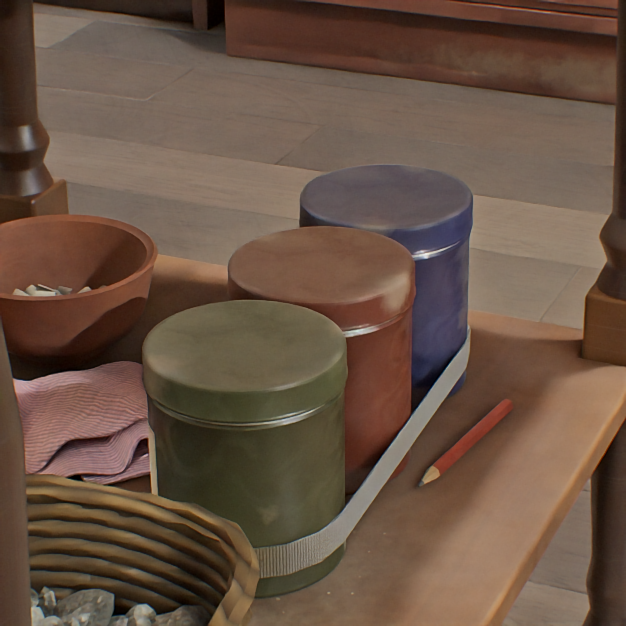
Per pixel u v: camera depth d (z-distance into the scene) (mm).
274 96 2134
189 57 2268
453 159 1948
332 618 847
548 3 2052
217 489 838
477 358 1075
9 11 1153
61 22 2406
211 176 1916
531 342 1092
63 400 999
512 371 1060
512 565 884
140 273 1043
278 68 2224
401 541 904
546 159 1943
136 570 791
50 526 800
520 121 2047
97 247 1116
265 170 1928
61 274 1123
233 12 2242
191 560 777
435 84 2163
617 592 1143
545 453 977
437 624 842
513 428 1001
